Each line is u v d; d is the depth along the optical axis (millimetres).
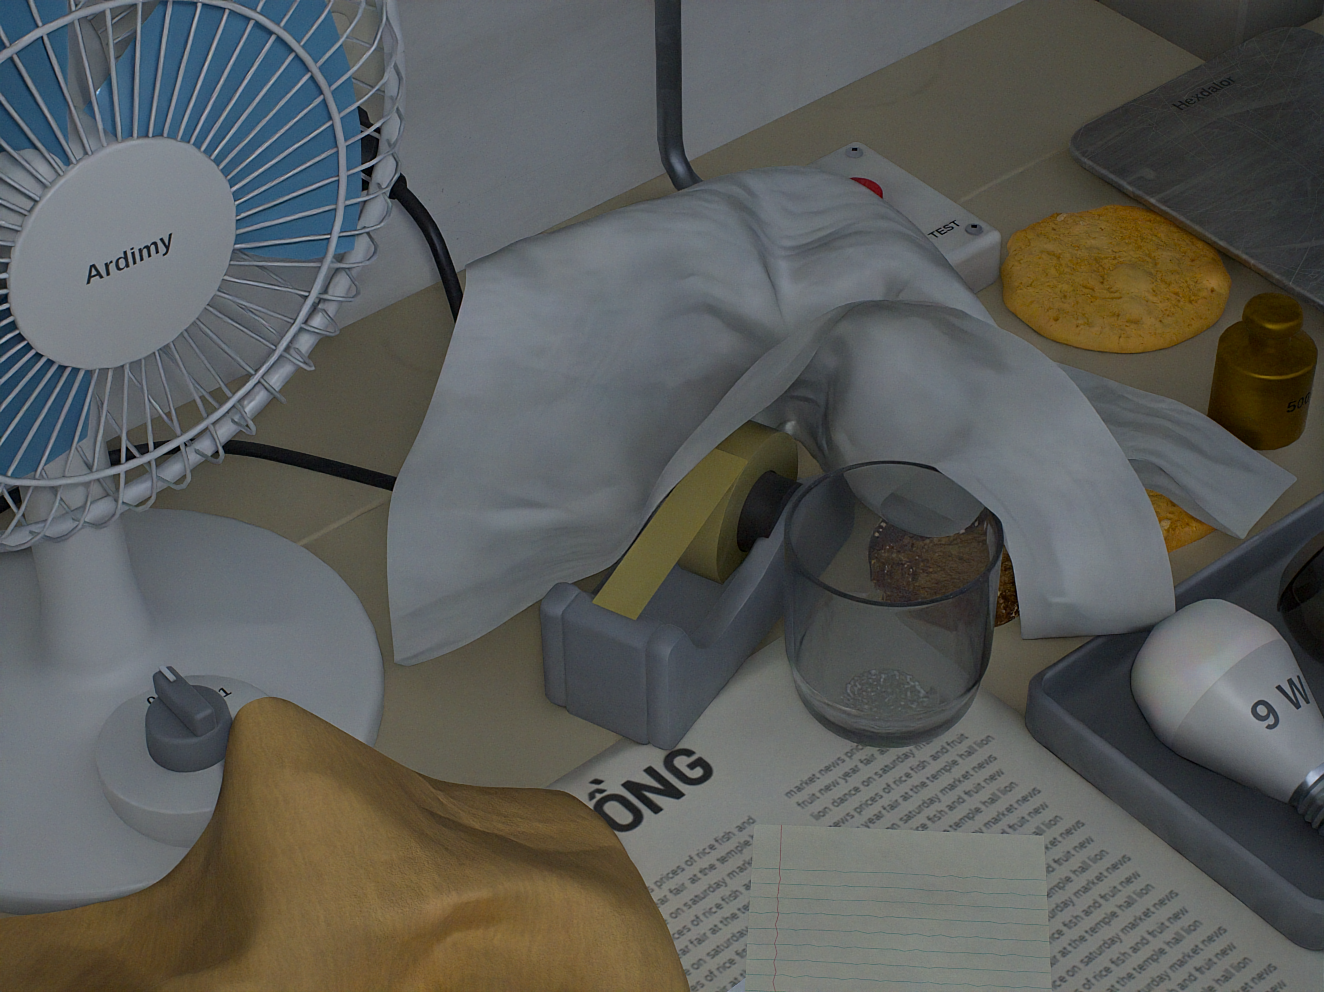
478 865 916
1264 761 1012
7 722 1038
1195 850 1010
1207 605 1033
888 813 1040
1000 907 1004
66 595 1022
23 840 1010
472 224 1287
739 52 1345
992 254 1265
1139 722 1067
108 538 1013
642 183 1347
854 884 1013
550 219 1320
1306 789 1010
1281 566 1129
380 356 1250
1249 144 1332
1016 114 1386
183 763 1008
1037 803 1043
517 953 916
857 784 1052
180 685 1008
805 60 1379
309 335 990
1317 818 1009
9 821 1015
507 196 1293
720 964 988
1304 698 1018
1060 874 1017
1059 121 1381
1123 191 1313
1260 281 1281
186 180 861
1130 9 1508
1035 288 1263
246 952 880
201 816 1000
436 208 1267
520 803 994
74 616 1028
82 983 951
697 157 1363
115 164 840
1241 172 1315
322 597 1106
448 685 1094
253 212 889
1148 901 1007
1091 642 1071
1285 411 1179
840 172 1299
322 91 886
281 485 1185
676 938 997
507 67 1250
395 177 942
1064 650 1104
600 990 908
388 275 1269
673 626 1037
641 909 938
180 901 962
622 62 1296
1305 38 1401
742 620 1080
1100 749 1031
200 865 958
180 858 1008
